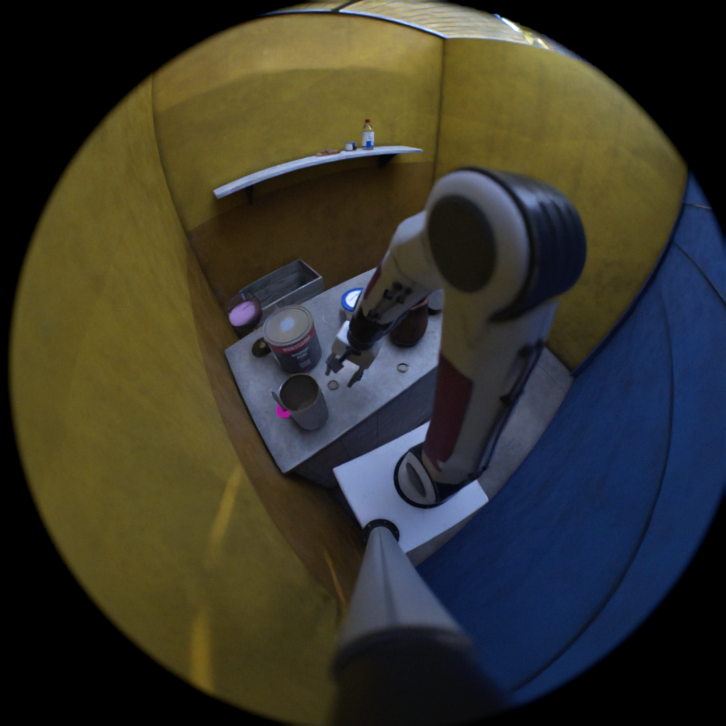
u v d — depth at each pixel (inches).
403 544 18.97
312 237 64.08
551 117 23.95
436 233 5.45
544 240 3.56
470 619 13.15
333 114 36.17
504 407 7.48
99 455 2.90
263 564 7.71
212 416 14.77
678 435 7.18
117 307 6.50
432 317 34.92
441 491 14.32
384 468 23.15
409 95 38.14
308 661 3.29
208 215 39.24
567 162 31.65
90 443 2.69
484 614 12.69
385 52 21.21
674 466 6.02
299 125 34.76
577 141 24.10
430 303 36.25
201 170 29.59
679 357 11.00
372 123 43.29
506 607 11.43
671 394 10.98
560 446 38.18
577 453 28.14
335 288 38.20
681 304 12.39
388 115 42.69
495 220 3.82
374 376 29.75
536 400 64.34
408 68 28.34
